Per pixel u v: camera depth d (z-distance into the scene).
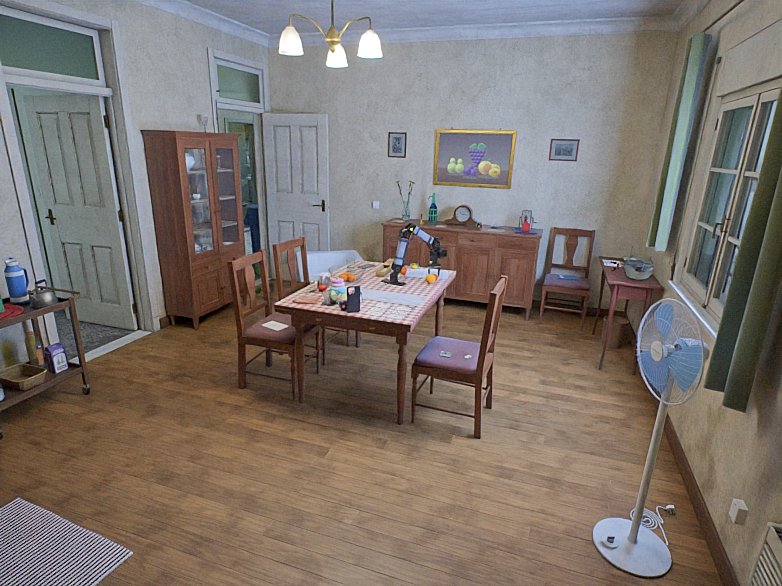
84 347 4.002
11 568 1.942
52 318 3.421
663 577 1.996
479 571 1.998
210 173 4.314
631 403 3.372
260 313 4.916
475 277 4.963
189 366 3.723
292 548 2.084
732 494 2.020
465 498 2.412
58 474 2.495
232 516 2.251
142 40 3.867
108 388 3.362
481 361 2.756
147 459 2.632
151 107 4.034
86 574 1.922
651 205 4.412
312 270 5.246
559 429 3.032
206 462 2.622
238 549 2.071
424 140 5.184
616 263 4.181
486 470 2.626
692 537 2.209
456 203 5.267
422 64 4.966
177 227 4.133
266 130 5.559
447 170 5.187
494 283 4.907
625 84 4.430
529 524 2.257
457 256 4.954
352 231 5.781
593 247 4.931
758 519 1.782
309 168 5.524
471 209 5.041
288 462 2.642
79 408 3.105
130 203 4.000
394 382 3.569
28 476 2.474
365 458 2.695
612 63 4.417
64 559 1.990
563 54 4.525
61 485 2.417
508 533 2.200
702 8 3.514
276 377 3.290
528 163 4.904
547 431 3.006
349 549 2.088
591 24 4.345
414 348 4.178
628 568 2.015
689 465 2.563
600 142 4.635
